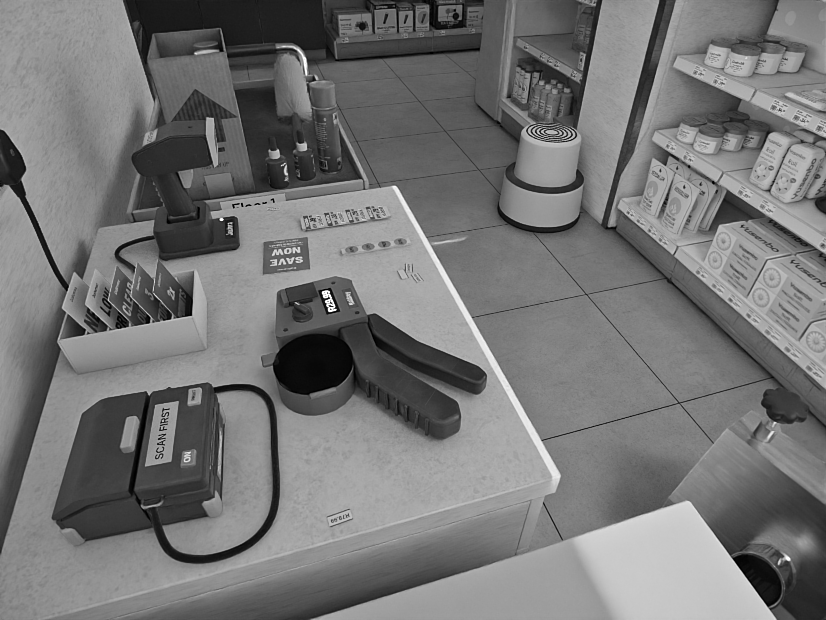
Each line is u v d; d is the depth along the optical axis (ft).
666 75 6.820
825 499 3.161
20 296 2.089
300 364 1.884
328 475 1.696
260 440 1.797
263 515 1.590
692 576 1.515
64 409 1.893
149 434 1.561
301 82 4.409
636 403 5.672
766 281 5.757
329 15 16.197
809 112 5.109
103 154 3.498
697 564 1.541
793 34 6.375
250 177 3.326
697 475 3.702
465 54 16.010
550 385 5.868
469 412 1.892
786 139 5.527
